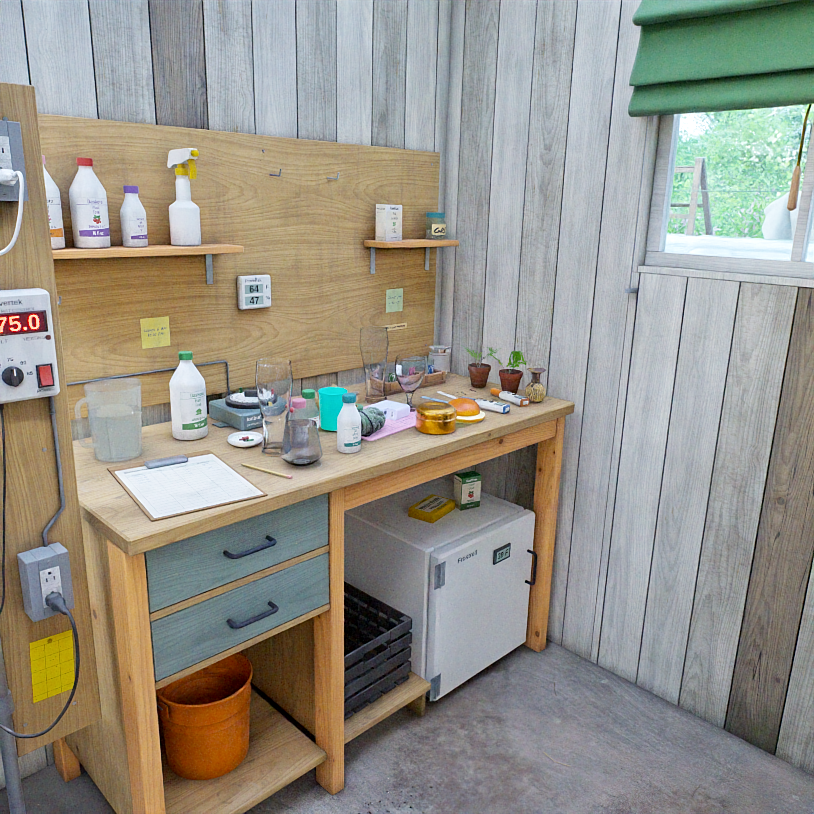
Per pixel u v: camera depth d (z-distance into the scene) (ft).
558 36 6.851
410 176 7.679
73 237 5.267
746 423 6.222
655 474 6.921
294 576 5.198
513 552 7.424
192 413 5.720
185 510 4.458
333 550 5.399
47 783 6.047
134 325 5.887
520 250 7.589
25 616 4.329
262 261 6.612
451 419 6.089
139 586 4.313
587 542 7.620
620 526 7.298
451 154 8.020
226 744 5.605
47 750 6.189
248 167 6.314
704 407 6.462
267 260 6.648
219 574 4.728
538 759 6.451
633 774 6.308
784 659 6.342
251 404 6.152
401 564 6.965
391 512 7.475
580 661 7.860
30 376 3.935
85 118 5.300
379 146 7.372
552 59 6.937
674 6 5.731
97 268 5.584
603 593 7.587
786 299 5.823
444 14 7.619
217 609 4.776
